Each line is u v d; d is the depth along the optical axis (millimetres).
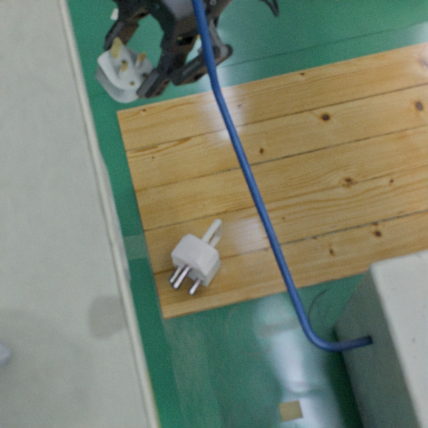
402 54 1060
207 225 995
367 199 1002
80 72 499
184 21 685
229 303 965
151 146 1027
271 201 1003
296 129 1031
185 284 973
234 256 982
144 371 438
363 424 916
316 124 1032
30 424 430
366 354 816
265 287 970
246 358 947
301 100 1043
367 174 1011
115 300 449
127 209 1004
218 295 968
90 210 465
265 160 1019
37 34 499
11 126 481
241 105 1042
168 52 791
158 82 819
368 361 815
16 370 438
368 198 1002
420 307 709
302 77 1052
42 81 489
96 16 1085
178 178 1013
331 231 990
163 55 800
